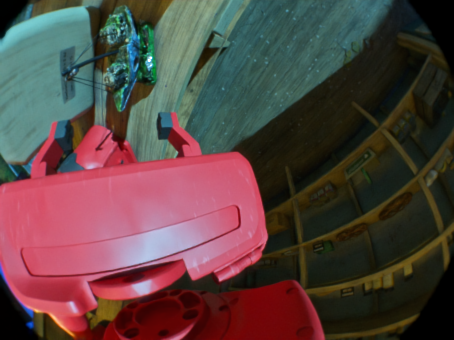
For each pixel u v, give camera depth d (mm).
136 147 299
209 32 150
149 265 55
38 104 80
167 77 186
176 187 79
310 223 1213
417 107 287
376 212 484
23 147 73
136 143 291
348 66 652
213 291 1264
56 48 62
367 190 770
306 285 666
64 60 88
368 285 346
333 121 1017
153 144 287
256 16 592
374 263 444
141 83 193
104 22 107
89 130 255
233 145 1385
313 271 900
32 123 80
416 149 374
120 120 249
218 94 1044
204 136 1351
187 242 71
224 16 150
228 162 105
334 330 276
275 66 825
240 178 105
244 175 107
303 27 572
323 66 729
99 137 251
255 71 878
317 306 638
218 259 72
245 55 806
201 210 81
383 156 687
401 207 431
